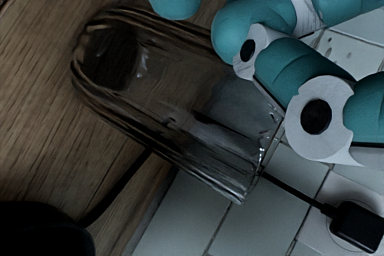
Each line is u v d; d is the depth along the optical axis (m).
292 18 0.070
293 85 0.052
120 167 0.215
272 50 0.060
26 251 0.124
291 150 0.302
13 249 0.121
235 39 0.069
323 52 0.320
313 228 0.278
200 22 0.221
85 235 0.170
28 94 0.118
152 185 0.292
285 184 0.283
